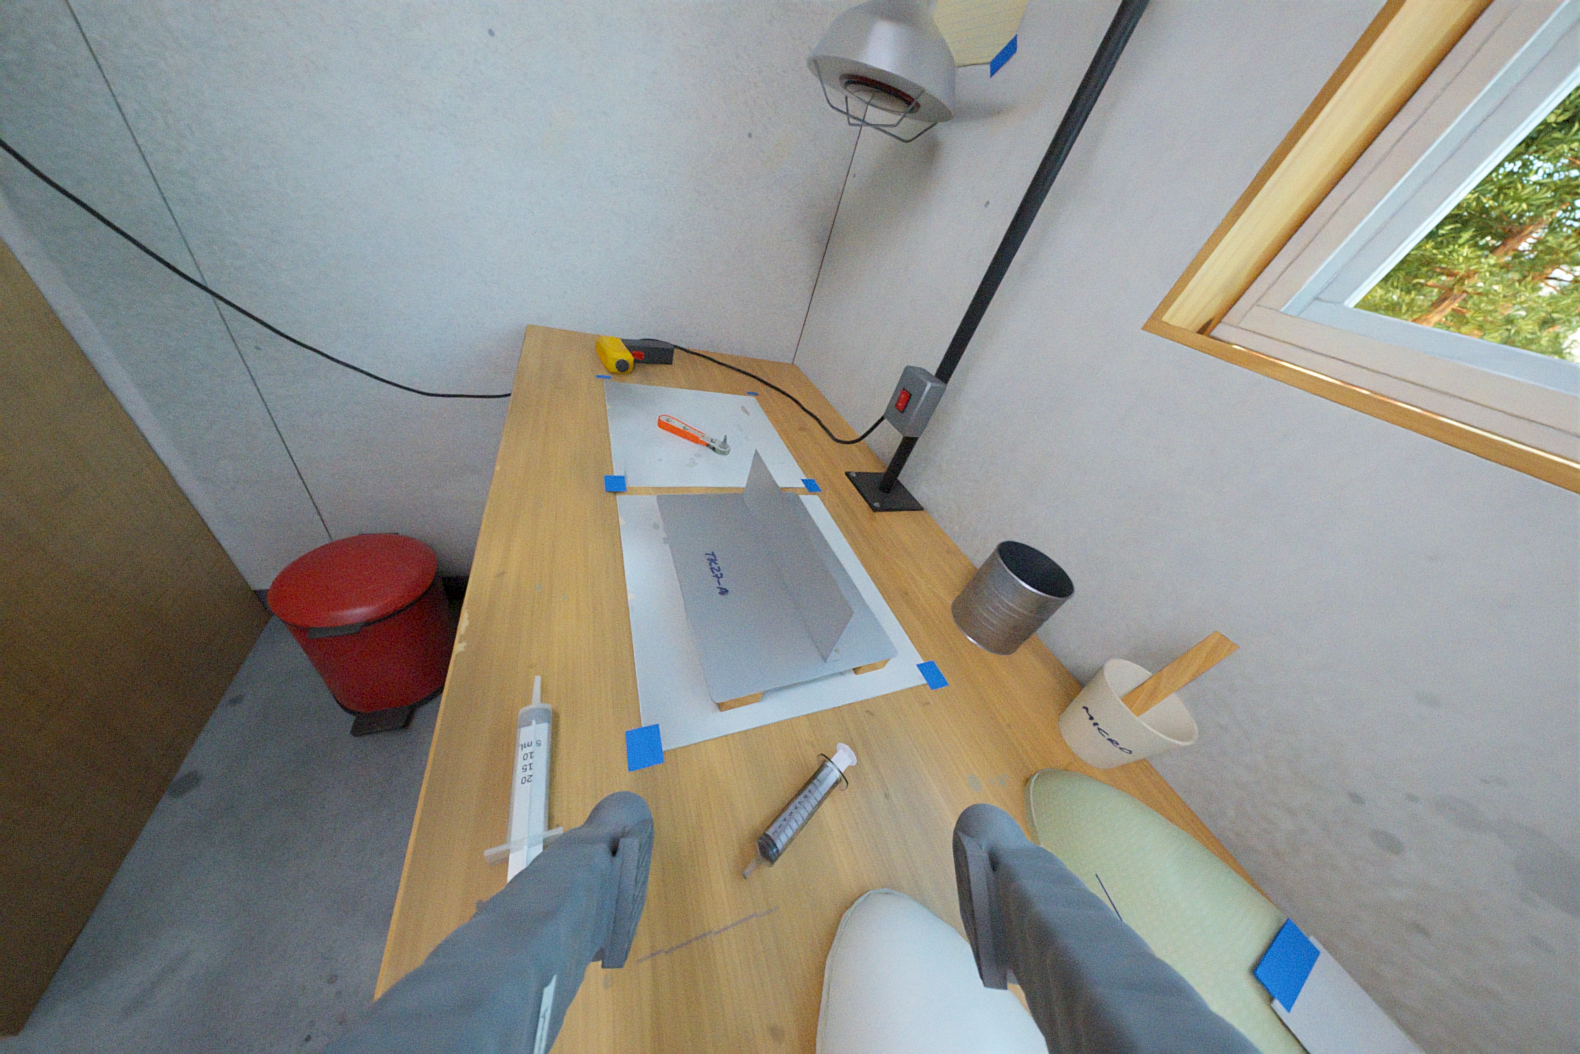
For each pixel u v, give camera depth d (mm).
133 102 555
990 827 174
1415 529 290
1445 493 280
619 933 153
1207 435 386
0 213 574
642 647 365
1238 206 366
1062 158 430
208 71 559
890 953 224
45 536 628
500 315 841
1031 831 333
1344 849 320
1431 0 297
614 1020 209
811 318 1037
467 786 263
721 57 715
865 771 336
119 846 721
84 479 679
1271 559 351
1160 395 417
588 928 132
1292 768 342
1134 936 107
